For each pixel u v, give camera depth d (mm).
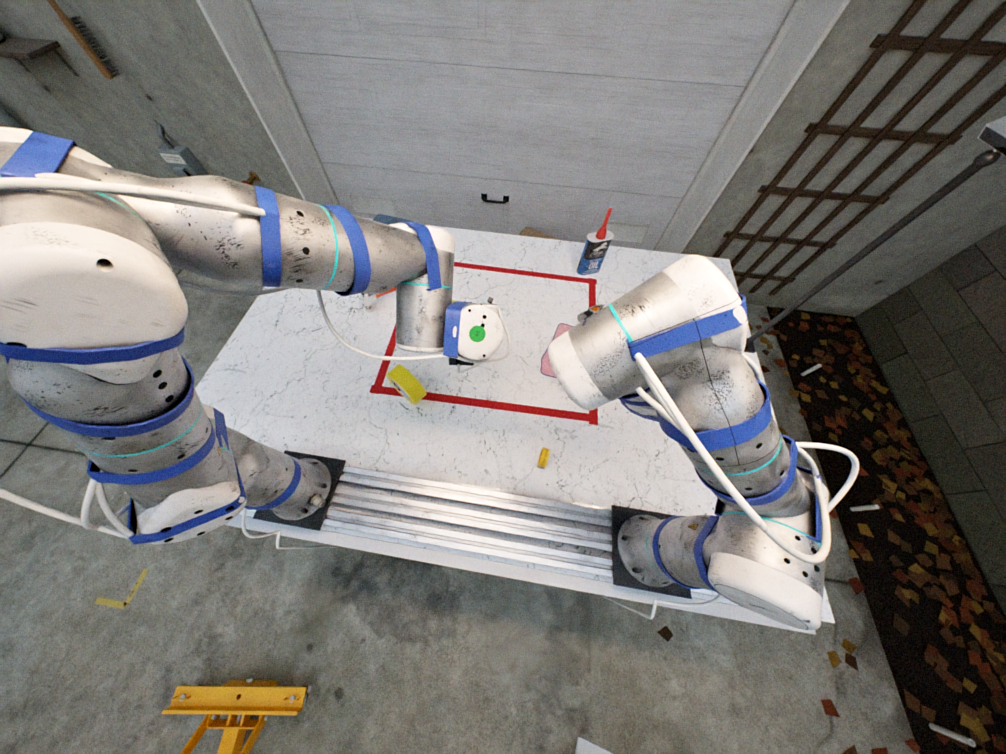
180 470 377
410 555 808
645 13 1294
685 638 1324
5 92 1709
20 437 1703
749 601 425
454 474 903
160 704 1212
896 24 1054
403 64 1555
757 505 392
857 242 1721
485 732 1184
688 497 880
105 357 234
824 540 332
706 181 1711
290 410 991
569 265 1312
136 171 2020
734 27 1290
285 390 1024
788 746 1175
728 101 1492
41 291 191
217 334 2040
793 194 1545
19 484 1589
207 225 288
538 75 1514
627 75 1467
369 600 1375
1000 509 1429
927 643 1328
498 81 1556
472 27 1404
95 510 1535
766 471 355
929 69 1139
